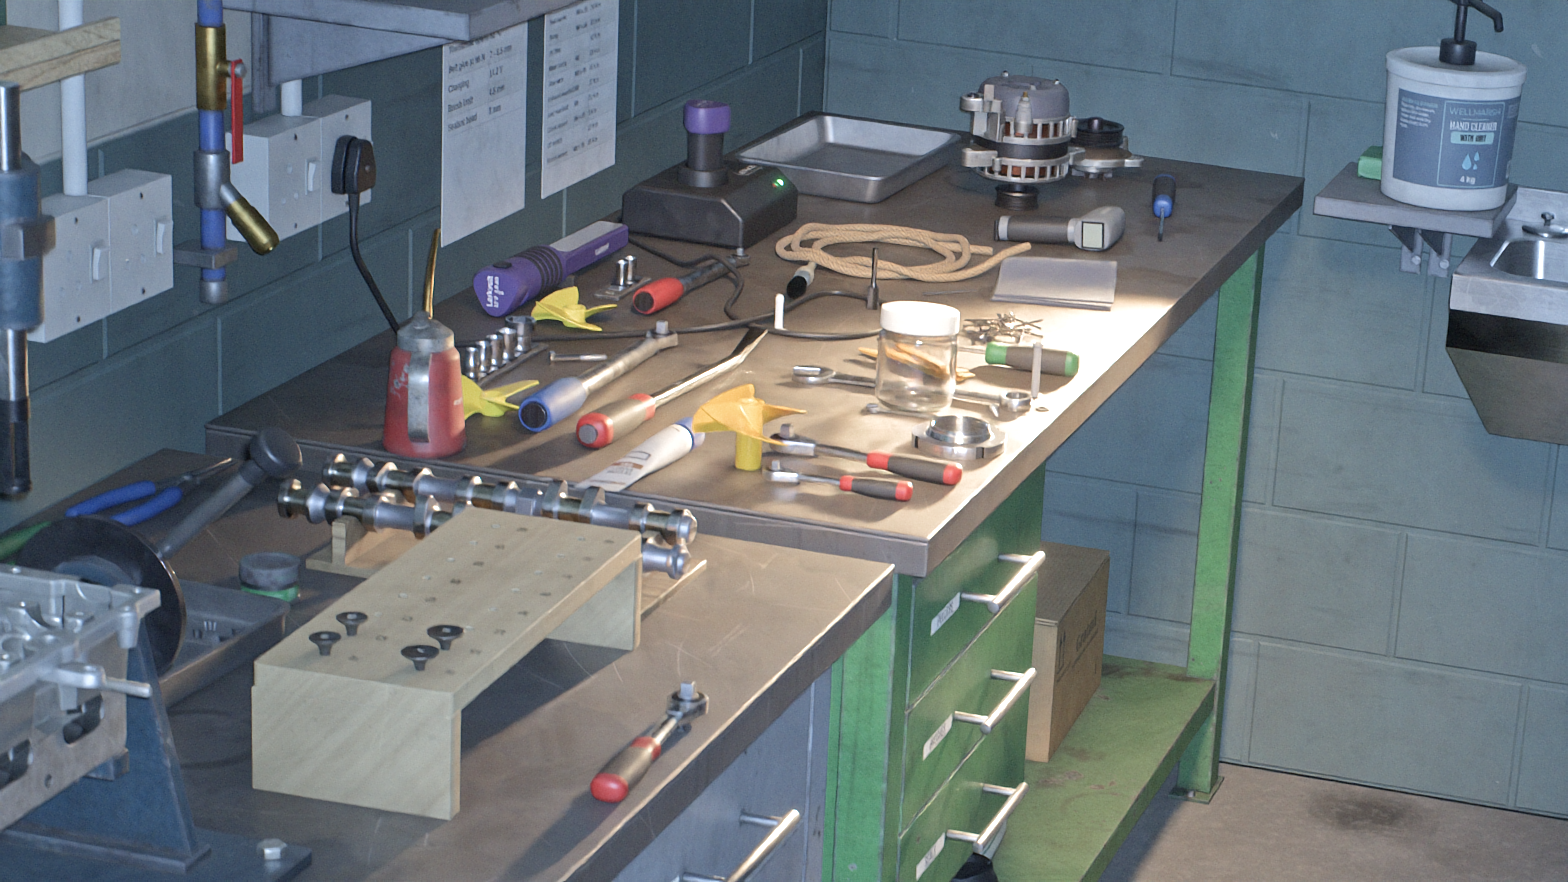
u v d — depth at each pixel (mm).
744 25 4437
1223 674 4795
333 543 2824
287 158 3168
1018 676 3501
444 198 3615
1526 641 4809
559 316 3559
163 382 3093
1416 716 4879
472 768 2475
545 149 3858
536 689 2630
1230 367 4631
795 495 3134
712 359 3530
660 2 4138
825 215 4167
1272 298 4737
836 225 4082
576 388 3286
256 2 3047
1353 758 4919
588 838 2378
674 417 3328
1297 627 4876
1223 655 4773
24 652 2005
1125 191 4441
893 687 3158
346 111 3271
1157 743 4535
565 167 3922
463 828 2375
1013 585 3376
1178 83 4675
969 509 3179
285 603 2673
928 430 3311
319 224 3351
